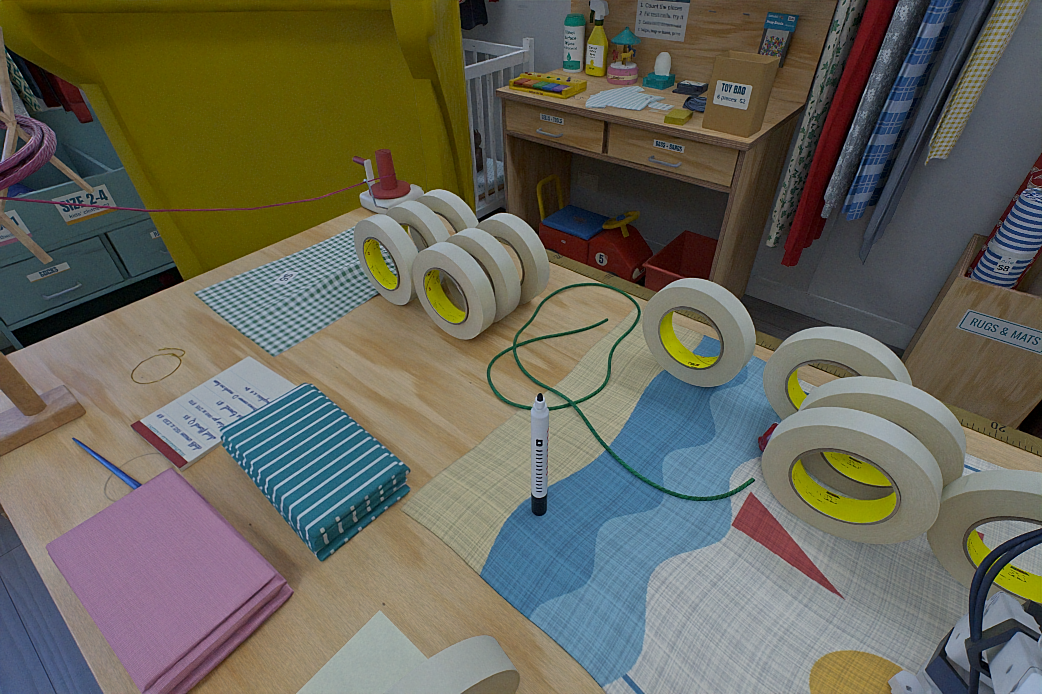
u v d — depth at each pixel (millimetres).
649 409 622
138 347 728
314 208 1383
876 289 2033
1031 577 436
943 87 1324
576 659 418
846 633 432
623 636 432
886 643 426
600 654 421
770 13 1755
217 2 988
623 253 2235
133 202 1872
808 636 430
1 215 434
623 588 462
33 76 1855
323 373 681
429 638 434
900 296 1993
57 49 1065
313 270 873
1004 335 1549
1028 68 1501
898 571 470
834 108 1464
